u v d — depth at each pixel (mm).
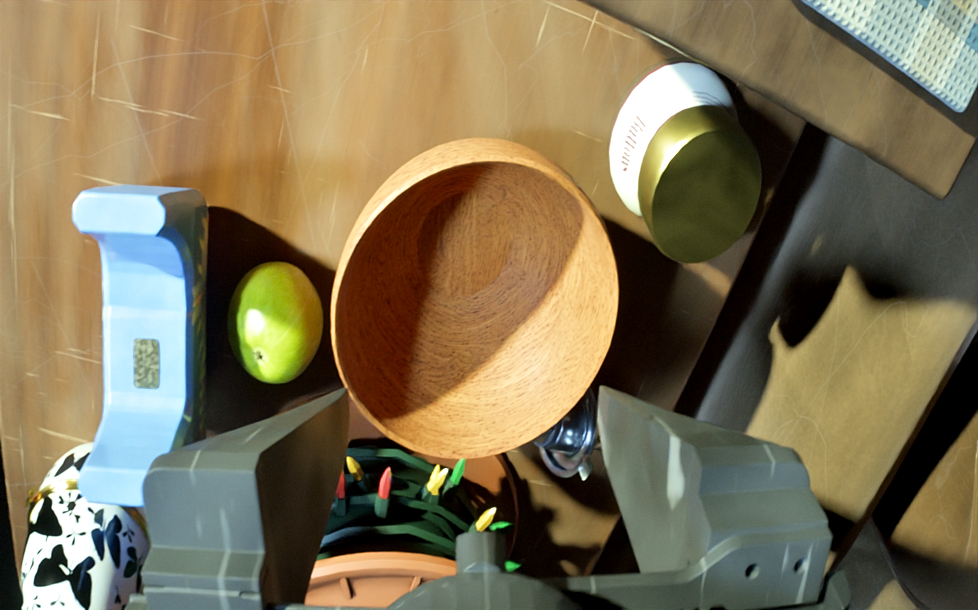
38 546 295
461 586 132
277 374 304
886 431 359
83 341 325
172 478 152
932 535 408
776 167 351
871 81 200
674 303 381
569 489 435
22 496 363
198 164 296
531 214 322
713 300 385
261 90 286
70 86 267
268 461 162
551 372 336
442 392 339
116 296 264
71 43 259
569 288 329
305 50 282
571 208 303
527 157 265
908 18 186
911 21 186
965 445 418
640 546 199
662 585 150
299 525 184
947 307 329
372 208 264
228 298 330
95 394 340
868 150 213
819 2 179
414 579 310
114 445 248
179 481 152
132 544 322
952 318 329
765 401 427
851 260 376
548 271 333
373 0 278
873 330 360
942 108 209
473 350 346
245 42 275
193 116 285
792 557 150
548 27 297
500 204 323
